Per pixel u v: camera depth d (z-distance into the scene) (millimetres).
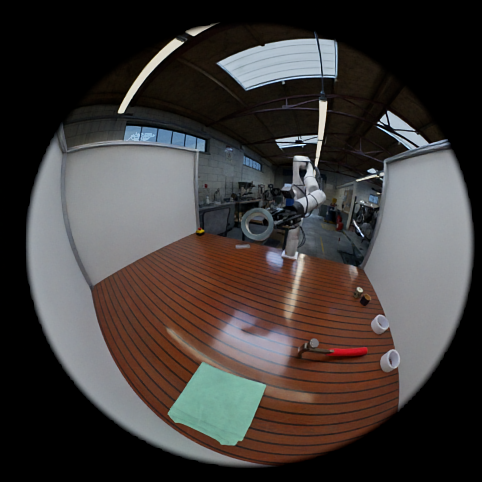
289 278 751
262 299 594
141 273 657
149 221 846
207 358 305
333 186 7075
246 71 716
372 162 3307
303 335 400
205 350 333
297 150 4952
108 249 531
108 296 396
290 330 429
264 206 7434
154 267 741
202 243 1153
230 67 579
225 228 2048
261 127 2894
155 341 307
